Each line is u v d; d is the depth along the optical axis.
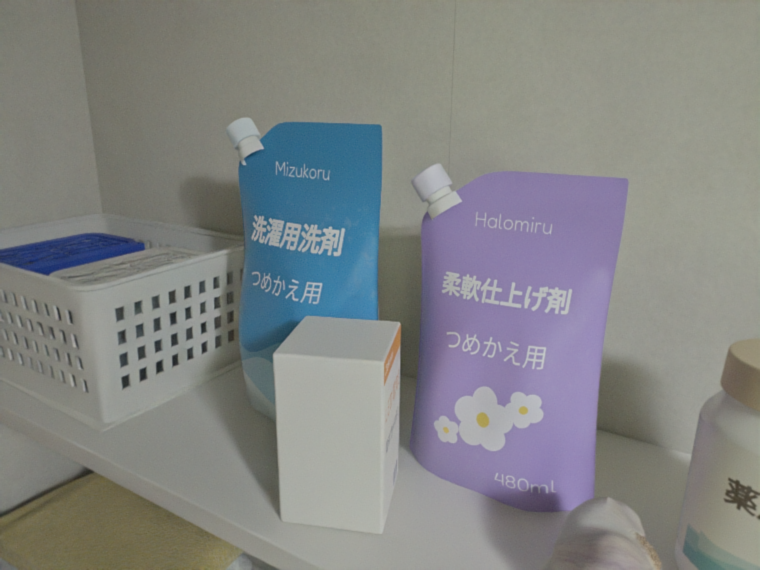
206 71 0.612
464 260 0.382
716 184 0.396
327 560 0.341
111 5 0.663
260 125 0.591
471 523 0.372
